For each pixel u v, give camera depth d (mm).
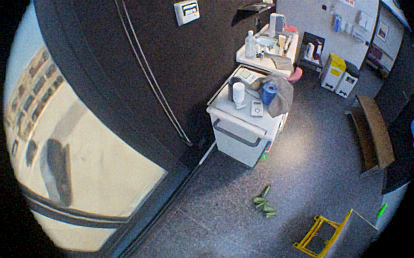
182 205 1146
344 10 989
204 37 677
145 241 811
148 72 480
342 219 600
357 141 1177
